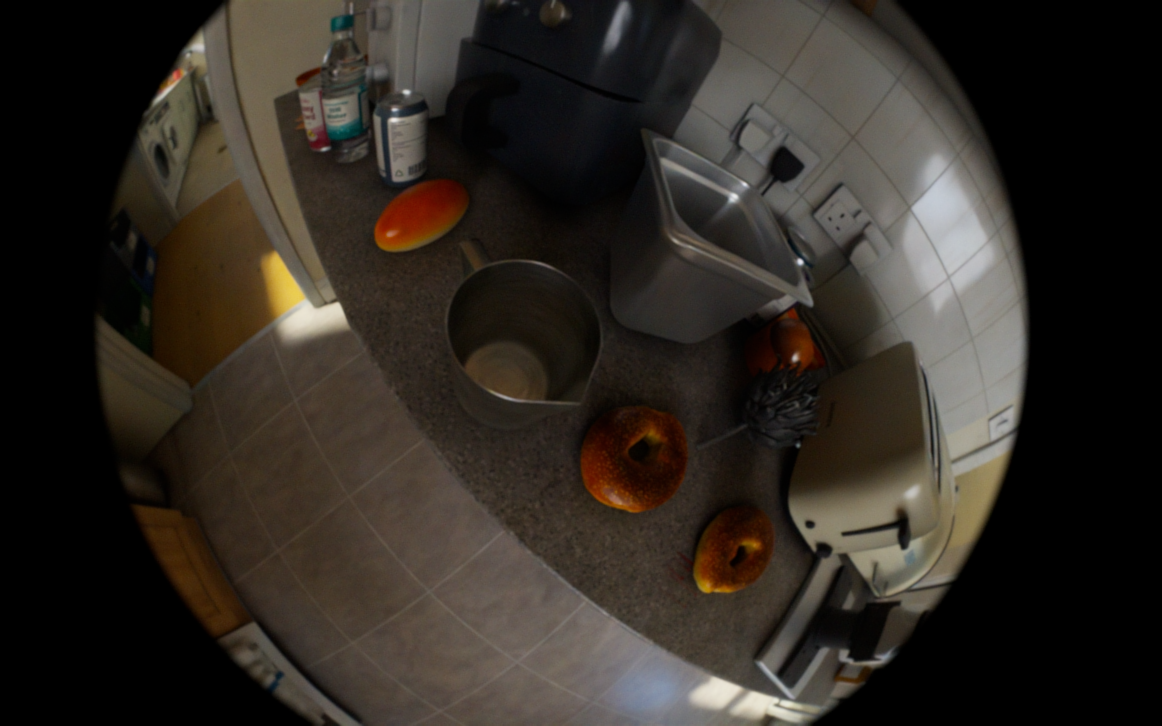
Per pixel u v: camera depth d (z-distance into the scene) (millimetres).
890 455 151
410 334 244
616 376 284
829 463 223
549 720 473
